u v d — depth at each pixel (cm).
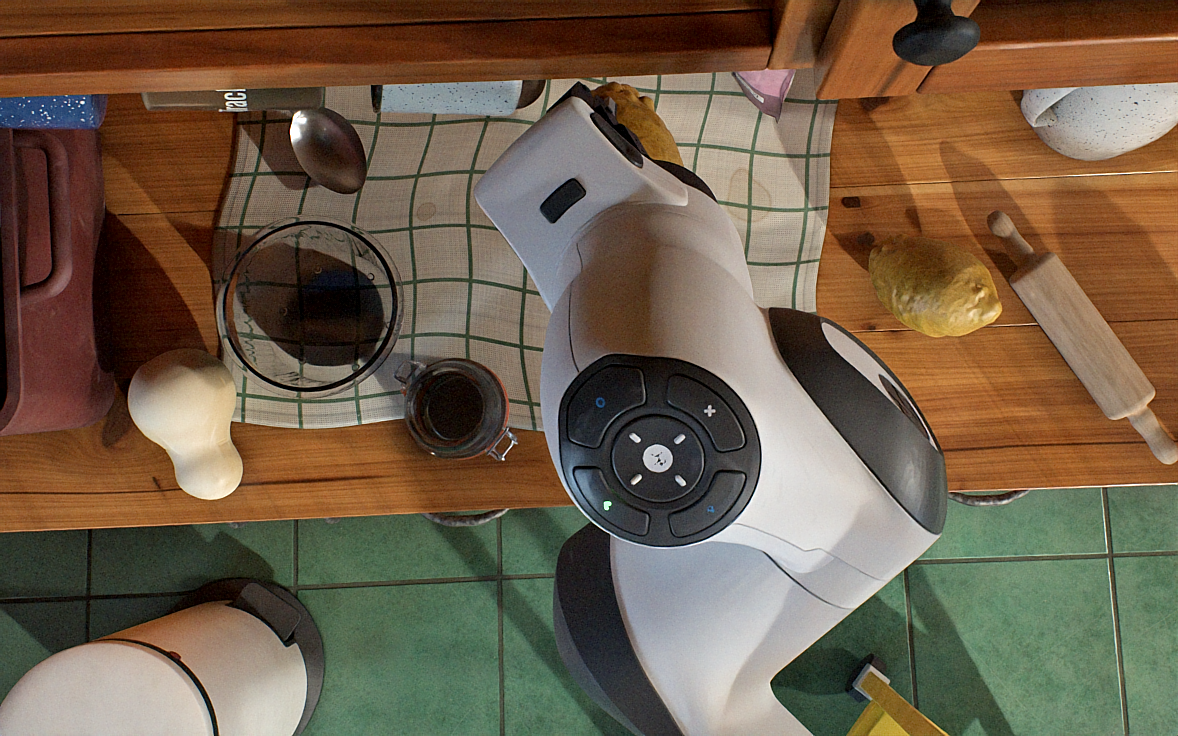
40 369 82.5
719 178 98.7
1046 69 52.8
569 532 183.8
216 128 99.6
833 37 50.1
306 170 97.8
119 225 98.6
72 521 95.5
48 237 86.1
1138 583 182.4
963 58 50.9
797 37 53.2
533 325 97.2
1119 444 95.8
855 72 52.0
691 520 39.9
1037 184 98.5
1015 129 99.2
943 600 182.2
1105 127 89.8
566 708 180.5
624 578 47.4
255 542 184.0
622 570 47.5
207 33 54.8
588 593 48.0
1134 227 98.0
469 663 181.4
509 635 181.9
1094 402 96.2
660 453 39.4
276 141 99.3
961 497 108.4
